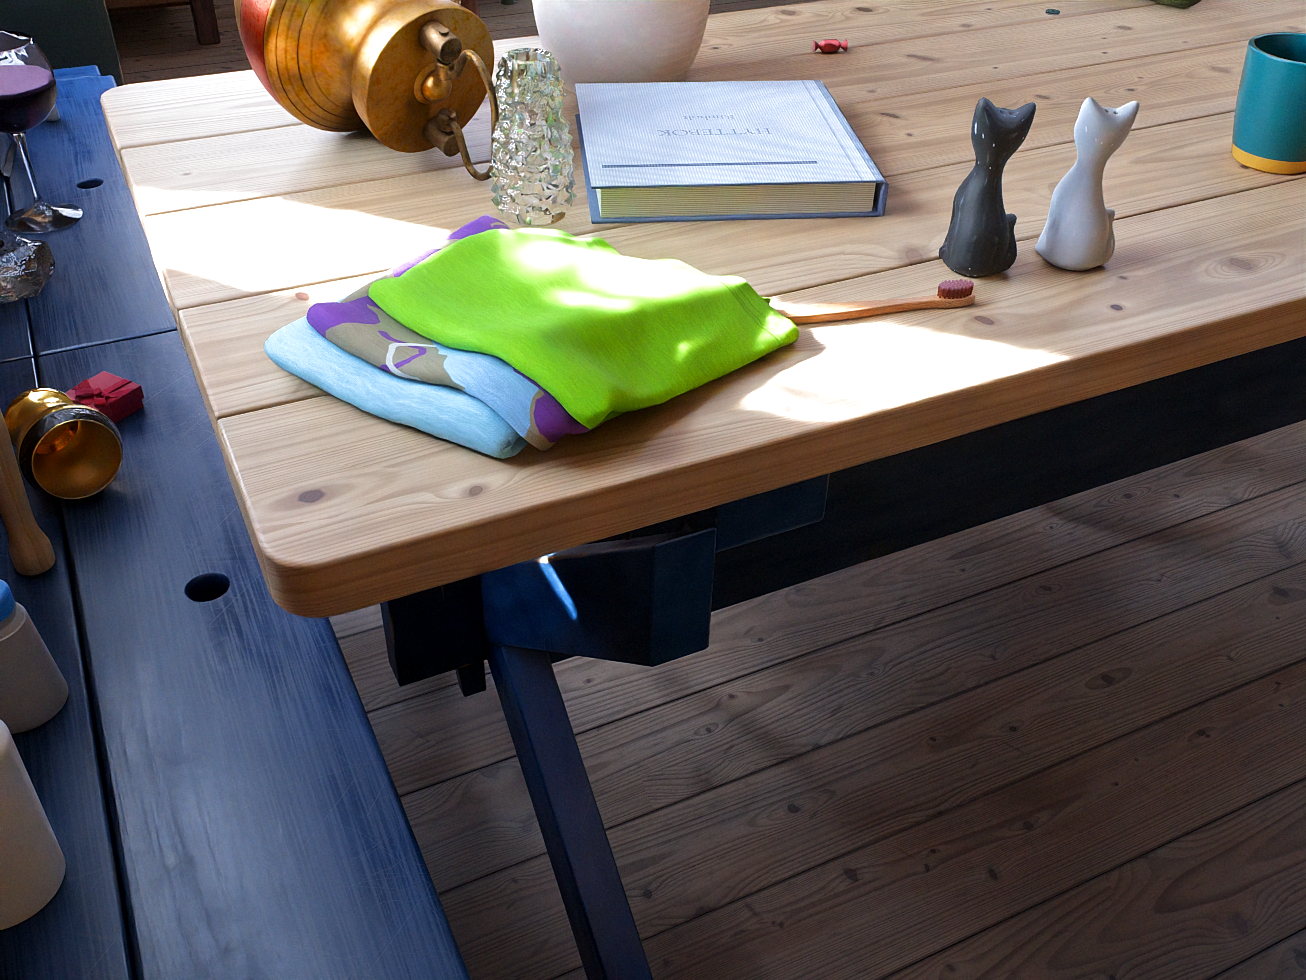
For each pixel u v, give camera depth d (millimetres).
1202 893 1308
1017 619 1646
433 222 867
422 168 944
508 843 1338
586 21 1013
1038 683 1551
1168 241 868
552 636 908
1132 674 1568
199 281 788
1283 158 959
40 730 871
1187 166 981
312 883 775
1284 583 1718
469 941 1242
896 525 1310
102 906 759
